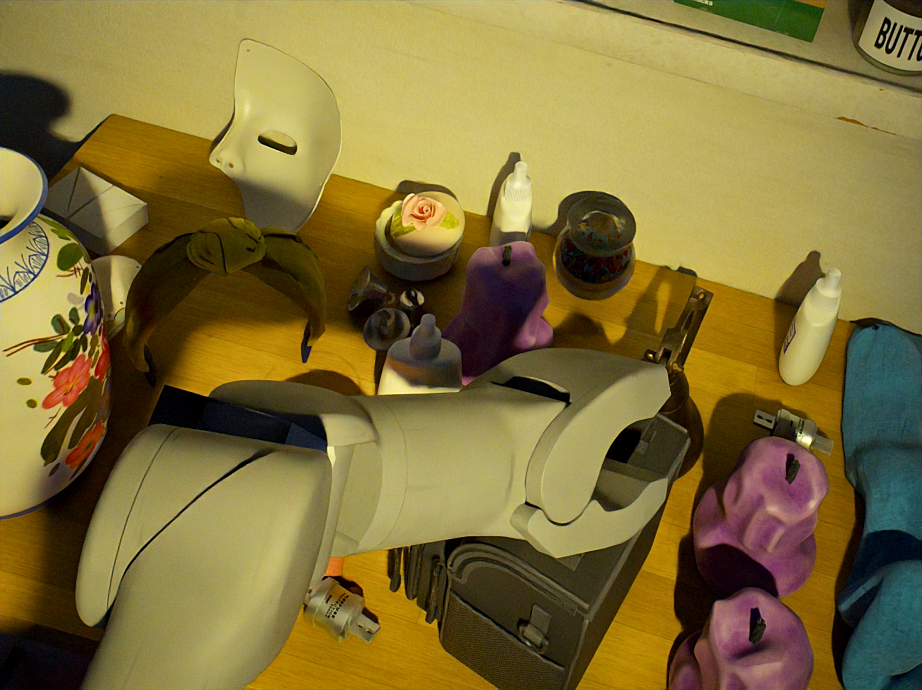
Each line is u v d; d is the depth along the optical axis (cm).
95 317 80.4
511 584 74.9
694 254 112.3
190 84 114.2
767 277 111.8
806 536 87.4
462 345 99.0
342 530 52.1
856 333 108.9
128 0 109.6
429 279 107.0
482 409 57.9
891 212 103.8
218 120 116.3
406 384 91.7
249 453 43.1
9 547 85.2
